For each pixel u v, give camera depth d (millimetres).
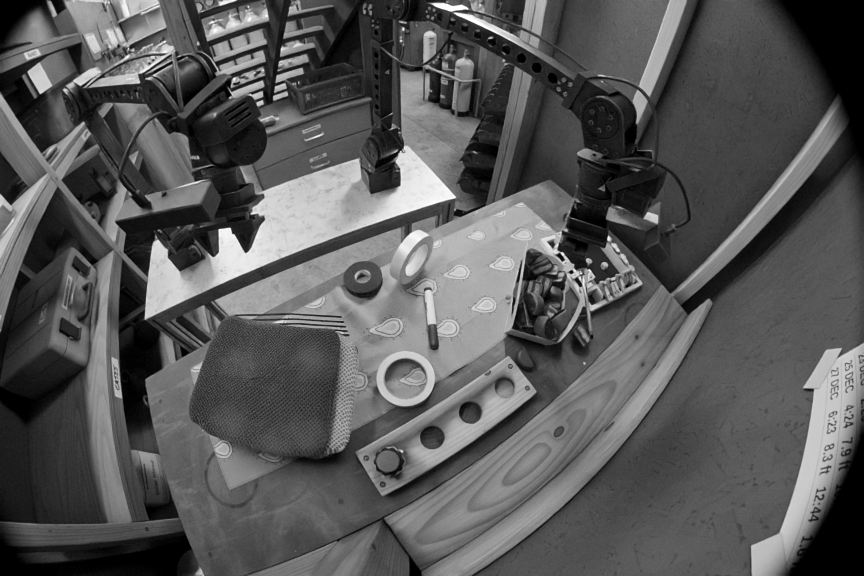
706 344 406
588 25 537
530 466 460
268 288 1719
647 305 631
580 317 604
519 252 716
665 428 313
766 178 344
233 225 321
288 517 411
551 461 461
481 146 1740
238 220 322
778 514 64
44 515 275
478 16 2232
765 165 334
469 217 781
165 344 950
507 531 351
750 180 385
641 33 433
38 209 386
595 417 498
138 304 1028
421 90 3295
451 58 2449
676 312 617
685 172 544
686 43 355
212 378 445
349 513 422
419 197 843
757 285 339
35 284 499
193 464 446
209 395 428
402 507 432
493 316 624
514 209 800
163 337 966
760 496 89
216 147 252
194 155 277
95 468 383
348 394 466
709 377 307
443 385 550
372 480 426
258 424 412
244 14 2814
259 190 2235
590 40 564
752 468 116
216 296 721
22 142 321
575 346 582
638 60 489
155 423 481
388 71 551
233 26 2584
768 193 338
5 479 234
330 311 634
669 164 577
